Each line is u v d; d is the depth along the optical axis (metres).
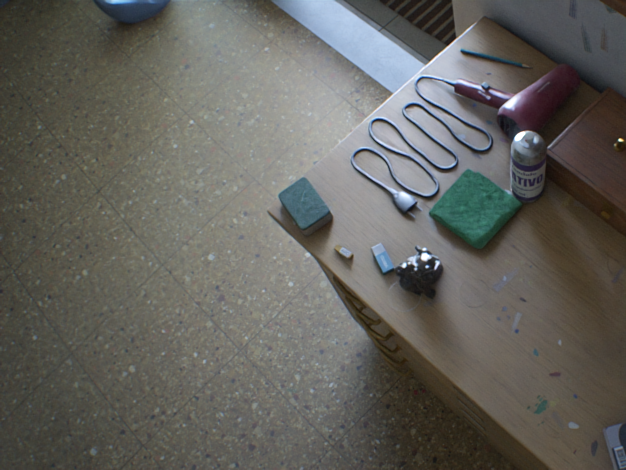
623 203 1.272
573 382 1.226
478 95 1.438
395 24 2.599
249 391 2.050
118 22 2.697
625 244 1.330
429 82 1.505
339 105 2.459
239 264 2.224
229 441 1.989
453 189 1.381
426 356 1.259
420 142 1.444
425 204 1.385
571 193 1.367
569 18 1.401
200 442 1.990
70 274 2.236
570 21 1.406
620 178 1.293
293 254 2.231
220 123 2.455
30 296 2.208
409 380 2.047
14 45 2.692
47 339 2.142
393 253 1.345
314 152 2.384
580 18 1.375
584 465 1.165
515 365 1.244
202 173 2.373
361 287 1.319
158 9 2.670
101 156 2.427
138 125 2.474
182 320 2.153
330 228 1.373
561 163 1.311
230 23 2.650
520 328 1.272
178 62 2.585
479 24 1.565
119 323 2.156
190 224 2.293
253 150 2.400
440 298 1.303
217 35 2.629
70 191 2.373
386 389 2.038
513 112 1.365
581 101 1.467
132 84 2.556
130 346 2.123
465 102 1.479
